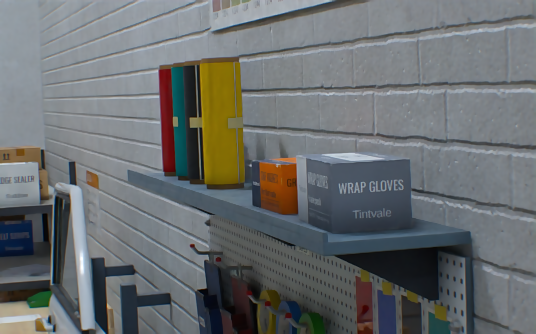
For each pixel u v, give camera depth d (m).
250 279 3.007
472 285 1.808
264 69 2.832
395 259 1.869
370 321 2.195
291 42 2.616
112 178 5.231
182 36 3.685
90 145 5.863
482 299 1.777
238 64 2.732
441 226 1.864
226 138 2.719
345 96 2.304
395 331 2.077
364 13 2.179
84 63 5.911
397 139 2.064
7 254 7.325
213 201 2.376
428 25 1.908
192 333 3.800
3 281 6.320
